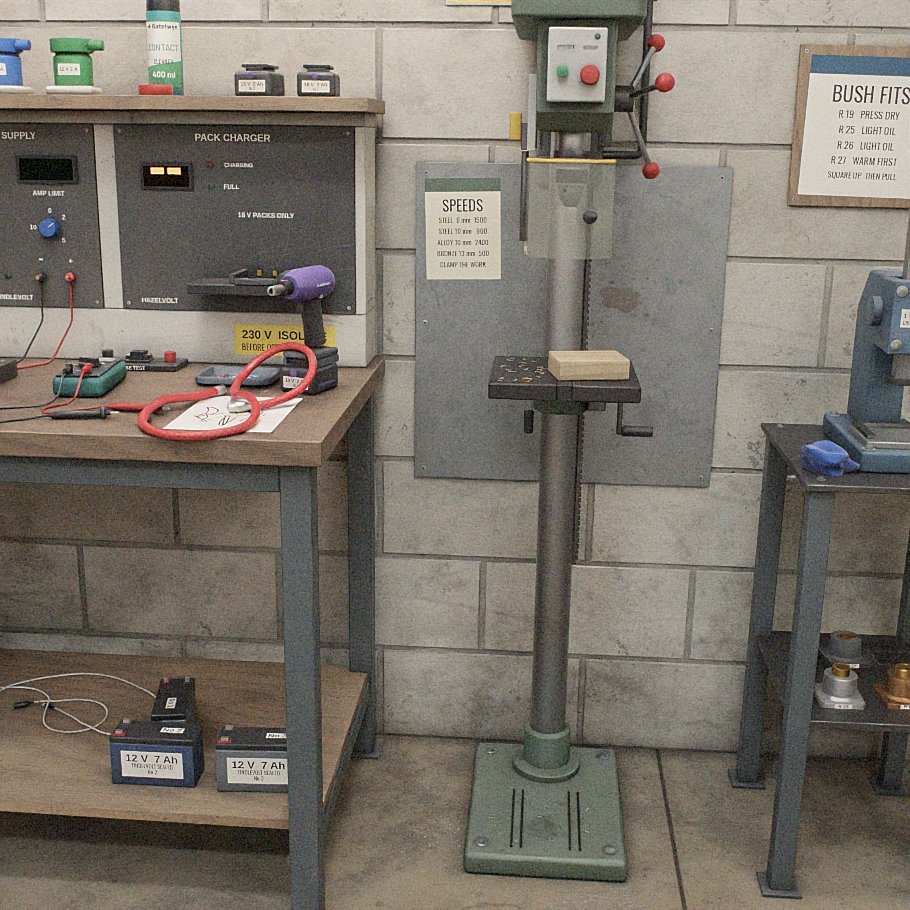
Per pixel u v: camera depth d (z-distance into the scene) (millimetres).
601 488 2457
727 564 2479
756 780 2462
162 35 2159
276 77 2147
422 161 2311
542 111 1842
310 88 2121
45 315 2300
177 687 2227
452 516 2500
